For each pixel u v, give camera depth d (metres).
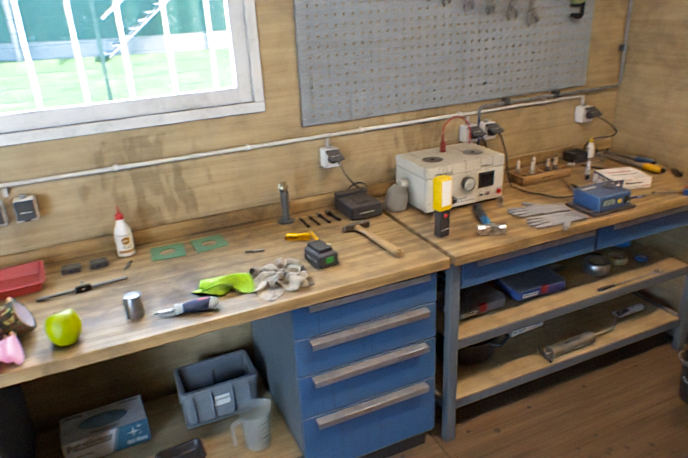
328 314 1.953
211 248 2.186
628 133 3.045
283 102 2.326
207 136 2.247
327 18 2.266
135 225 2.249
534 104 2.829
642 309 2.937
